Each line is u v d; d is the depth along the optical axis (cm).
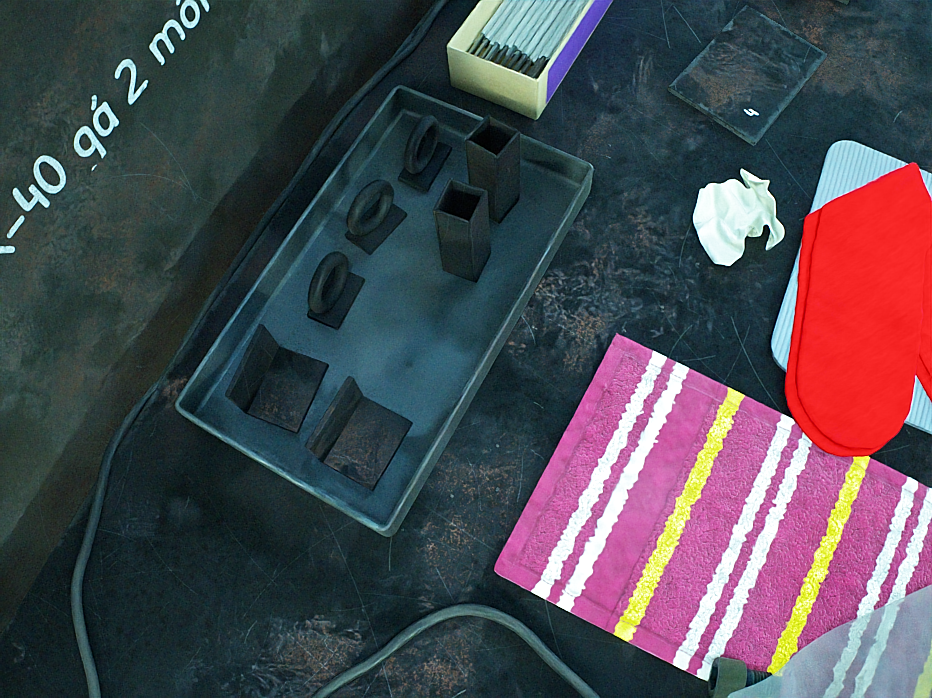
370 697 44.1
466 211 49.2
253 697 44.3
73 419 52.6
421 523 47.7
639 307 52.0
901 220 51.9
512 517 47.5
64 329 47.8
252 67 53.4
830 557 45.0
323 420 45.7
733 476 47.2
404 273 53.3
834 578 44.6
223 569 47.2
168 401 51.4
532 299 52.6
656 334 51.3
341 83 65.7
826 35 59.8
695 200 54.7
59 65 37.9
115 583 47.1
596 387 49.7
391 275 53.3
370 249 53.6
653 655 44.1
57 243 43.9
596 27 60.9
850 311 50.2
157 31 43.3
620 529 46.5
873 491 46.3
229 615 46.2
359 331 52.0
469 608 45.1
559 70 56.9
